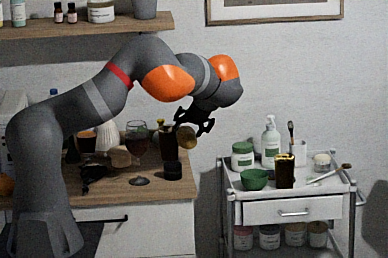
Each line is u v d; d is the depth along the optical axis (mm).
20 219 2760
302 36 3630
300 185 3443
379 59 3690
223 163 3607
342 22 3625
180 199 3254
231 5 3553
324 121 3756
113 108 2769
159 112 3680
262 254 3647
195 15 3564
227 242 3757
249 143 3592
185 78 2801
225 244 3719
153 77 2752
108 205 3237
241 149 3546
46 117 2754
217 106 3208
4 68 3563
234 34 3602
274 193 3346
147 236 3290
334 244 3671
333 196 3369
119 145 3564
